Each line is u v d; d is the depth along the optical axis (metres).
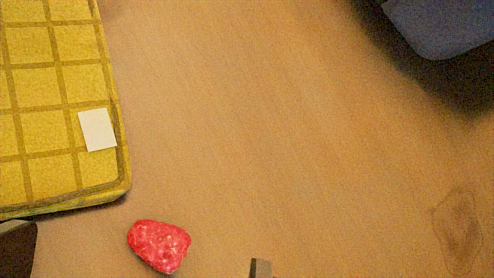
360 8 0.282
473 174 0.290
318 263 0.231
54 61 0.182
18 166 0.169
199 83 0.225
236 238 0.215
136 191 0.201
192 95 0.222
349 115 0.260
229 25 0.240
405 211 0.261
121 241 0.194
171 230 0.188
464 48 0.249
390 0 0.254
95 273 0.187
